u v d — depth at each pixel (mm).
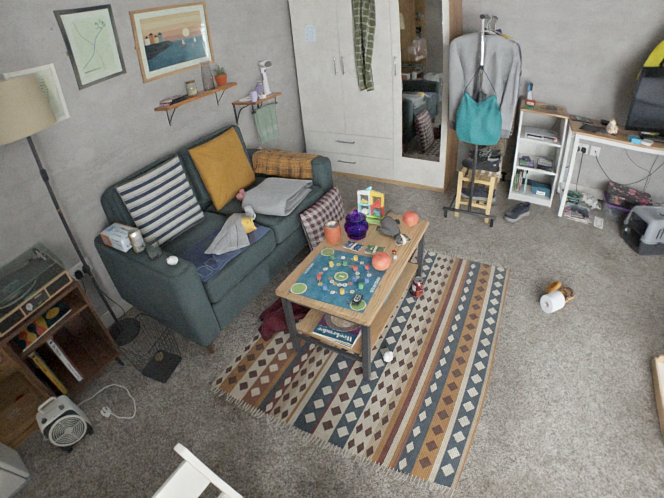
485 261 2259
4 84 1054
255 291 1997
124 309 2134
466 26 2638
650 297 1768
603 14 2043
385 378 1626
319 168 2330
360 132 3114
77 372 1518
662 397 1230
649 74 1812
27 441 1359
